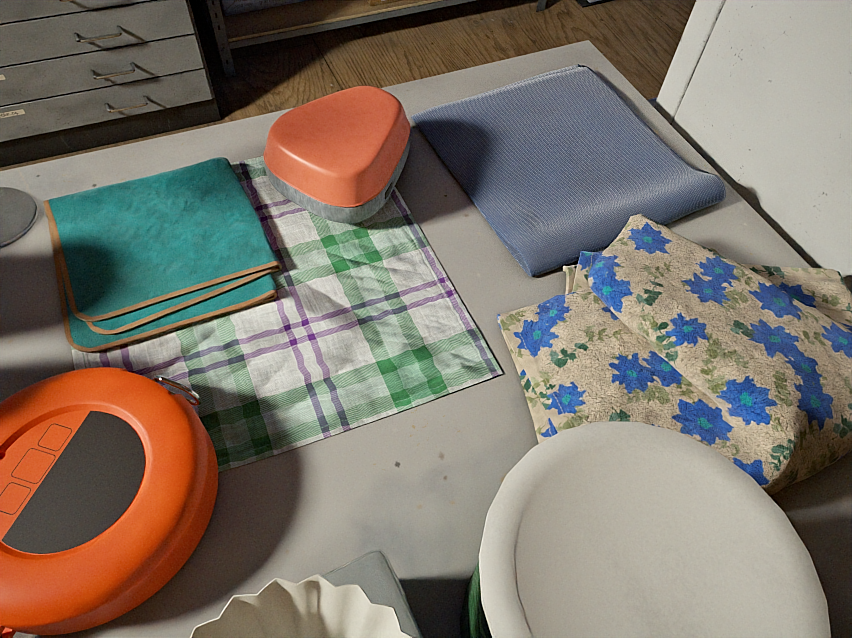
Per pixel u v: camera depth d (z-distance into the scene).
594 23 2.372
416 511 0.405
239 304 0.484
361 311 0.490
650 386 0.426
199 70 1.819
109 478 0.372
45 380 0.406
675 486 0.283
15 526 0.356
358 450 0.427
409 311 0.492
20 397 0.396
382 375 0.459
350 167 0.496
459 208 0.558
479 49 2.253
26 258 0.507
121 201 0.533
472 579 0.349
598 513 0.274
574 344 0.448
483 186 0.567
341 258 0.519
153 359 0.459
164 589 0.374
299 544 0.391
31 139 1.800
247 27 2.060
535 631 0.247
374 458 0.424
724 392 0.406
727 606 0.256
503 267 0.522
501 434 0.438
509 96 0.636
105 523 0.358
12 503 0.363
